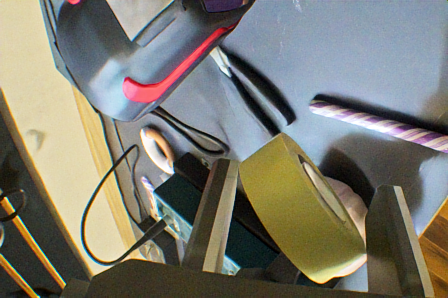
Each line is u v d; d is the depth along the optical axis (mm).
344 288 533
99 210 964
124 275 84
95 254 1043
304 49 351
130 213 995
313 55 349
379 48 305
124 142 745
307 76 367
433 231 1553
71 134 761
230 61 405
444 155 321
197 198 546
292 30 347
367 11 293
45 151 722
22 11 533
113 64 165
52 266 878
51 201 802
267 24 361
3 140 603
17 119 628
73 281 92
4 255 723
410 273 115
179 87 511
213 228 116
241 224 537
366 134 361
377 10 288
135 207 933
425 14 267
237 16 158
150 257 945
